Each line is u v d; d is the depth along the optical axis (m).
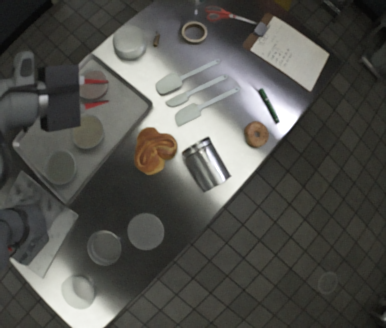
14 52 1.925
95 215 0.927
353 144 1.938
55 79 0.453
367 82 2.031
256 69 1.034
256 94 1.018
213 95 1.009
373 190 1.893
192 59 1.027
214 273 1.758
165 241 0.926
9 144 0.946
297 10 2.096
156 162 0.917
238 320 1.713
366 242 1.831
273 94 1.022
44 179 0.918
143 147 0.926
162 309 1.704
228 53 1.039
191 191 0.955
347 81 2.017
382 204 1.881
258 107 1.011
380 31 2.137
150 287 1.724
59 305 0.868
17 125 0.414
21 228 0.749
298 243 1.811
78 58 1.934
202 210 0.948
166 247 0.924
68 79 0.472
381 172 1.919
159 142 0.932
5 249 0.577
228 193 0.960
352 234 1.835
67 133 0.961
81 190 0.937
